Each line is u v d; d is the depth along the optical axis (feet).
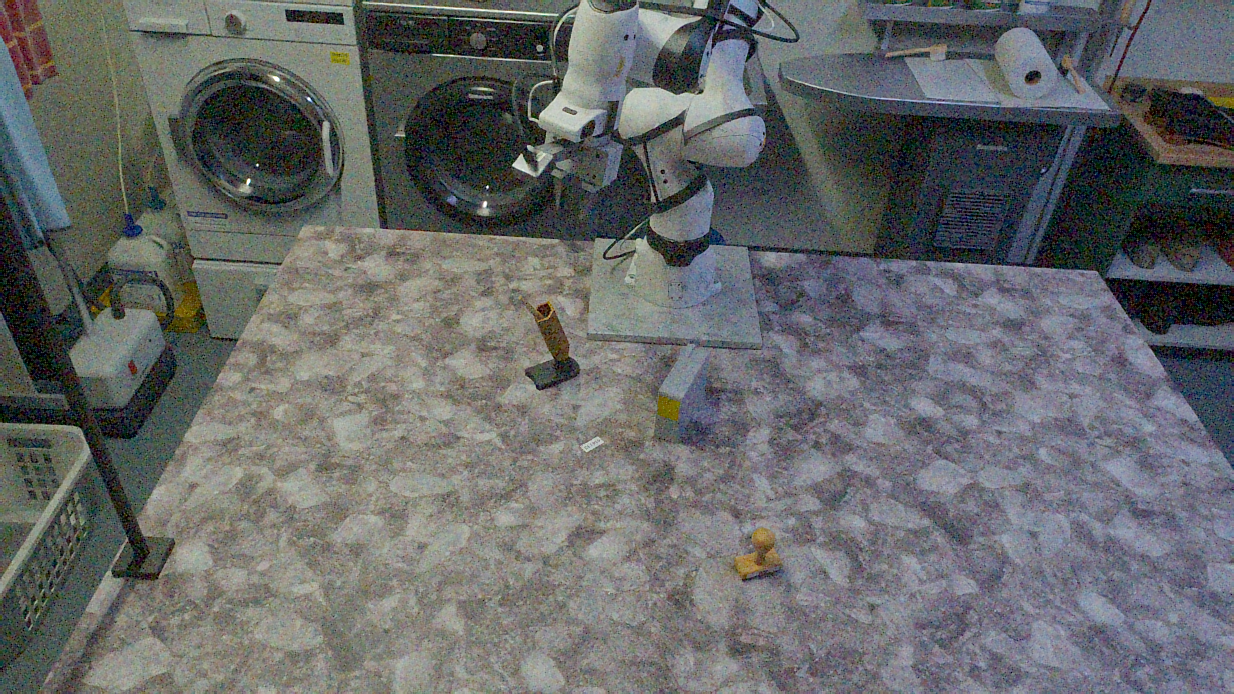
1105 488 4.657
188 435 4.629
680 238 5.345
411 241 6.138
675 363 5.269
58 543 7.424
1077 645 3.918
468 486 4.454
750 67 9.363
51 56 6.981
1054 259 10.636
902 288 5.989
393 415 4.817
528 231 8.819
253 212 8.888
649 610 3.949
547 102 7.997
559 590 4.007
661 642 3.828
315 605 3.886
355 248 6.039
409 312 5.523
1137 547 4.362
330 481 4.435
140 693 3.538
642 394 5.045
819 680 3.726
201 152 8.362
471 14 7.541
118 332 8.548
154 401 9.058
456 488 4.440
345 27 7.711
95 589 7.332
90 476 8.256
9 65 5.844
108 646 3.688
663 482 4.538
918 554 4.263
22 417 8.464
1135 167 9.073
